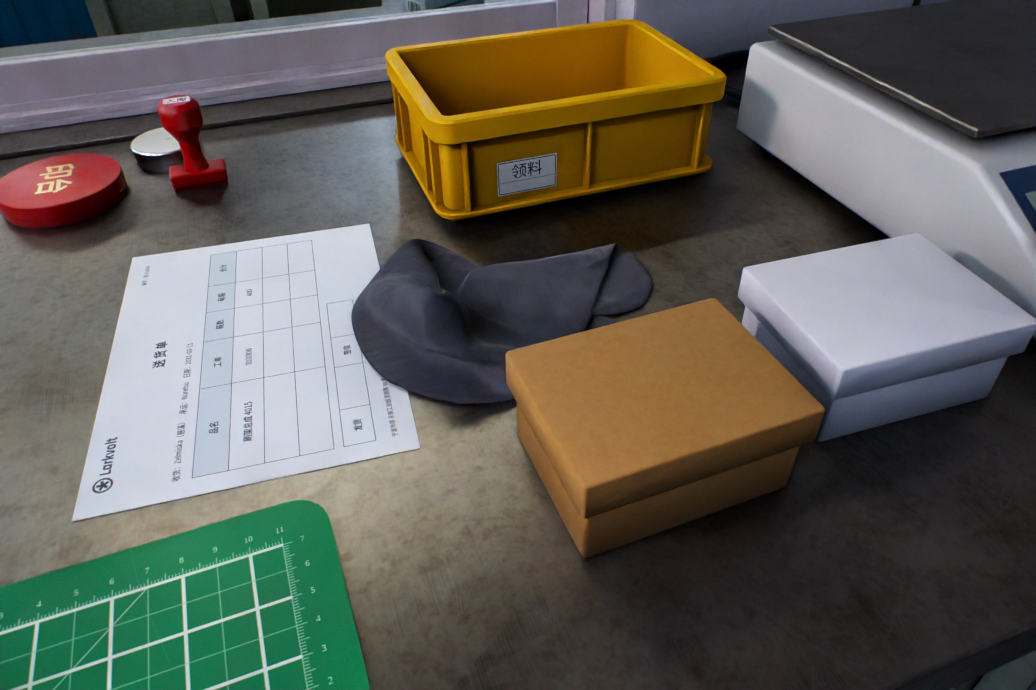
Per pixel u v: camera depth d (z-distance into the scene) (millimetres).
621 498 280
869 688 262
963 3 584
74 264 469
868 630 279
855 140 475
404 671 267
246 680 262
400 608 286
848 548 306
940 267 375
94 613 282
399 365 390
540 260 455
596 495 273
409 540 310
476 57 571
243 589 290
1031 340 408
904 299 355
